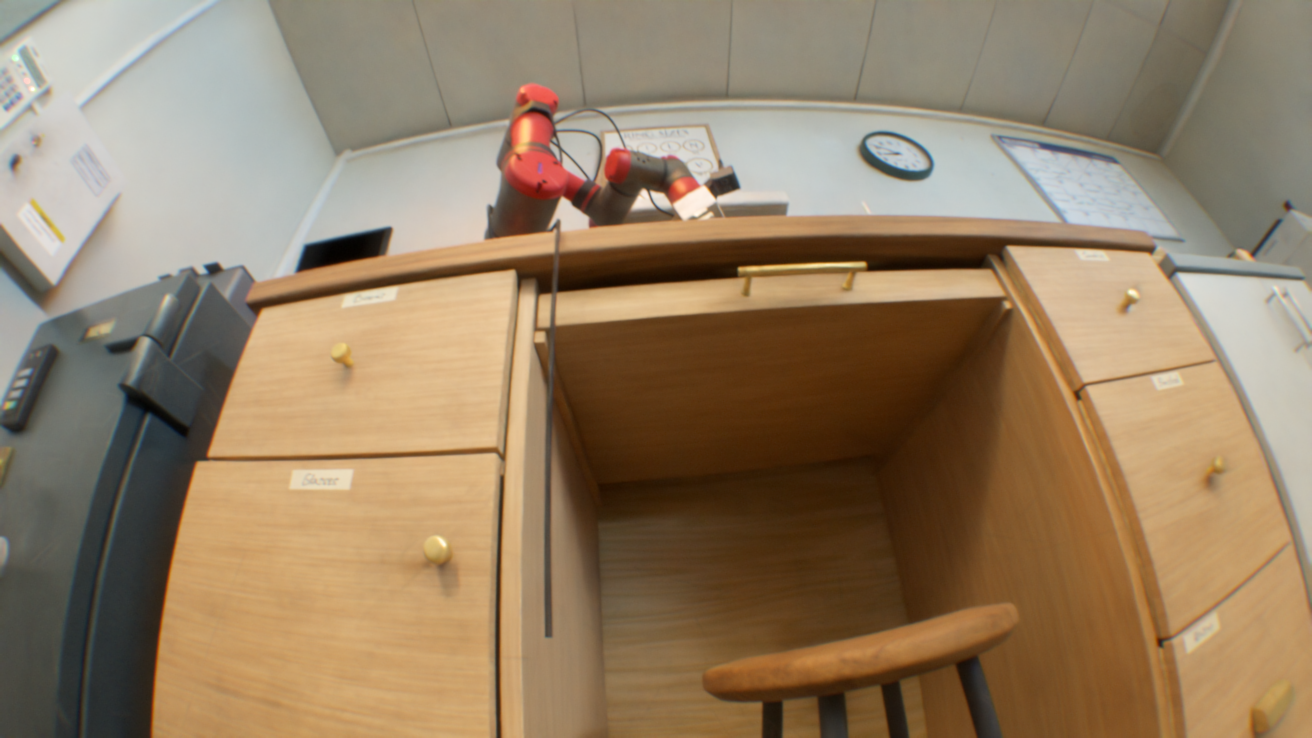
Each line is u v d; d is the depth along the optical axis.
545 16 1.569
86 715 0.240
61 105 0.503
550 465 0.364
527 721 0.320
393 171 1.787
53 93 0.510
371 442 0.423
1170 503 0.325
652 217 1.020
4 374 0.477
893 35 1.631
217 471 0.408
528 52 1.686
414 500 0.391
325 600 0.341
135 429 0.435
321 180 1.825
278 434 0.430
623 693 0.765
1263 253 1.024
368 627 0.330
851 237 0.527
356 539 0.371
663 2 1.555
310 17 1.376
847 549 0.883
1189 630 0.250
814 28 1.637
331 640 0.322
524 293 0.539
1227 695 0.196
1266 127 1.015
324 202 1.724
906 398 0.716
